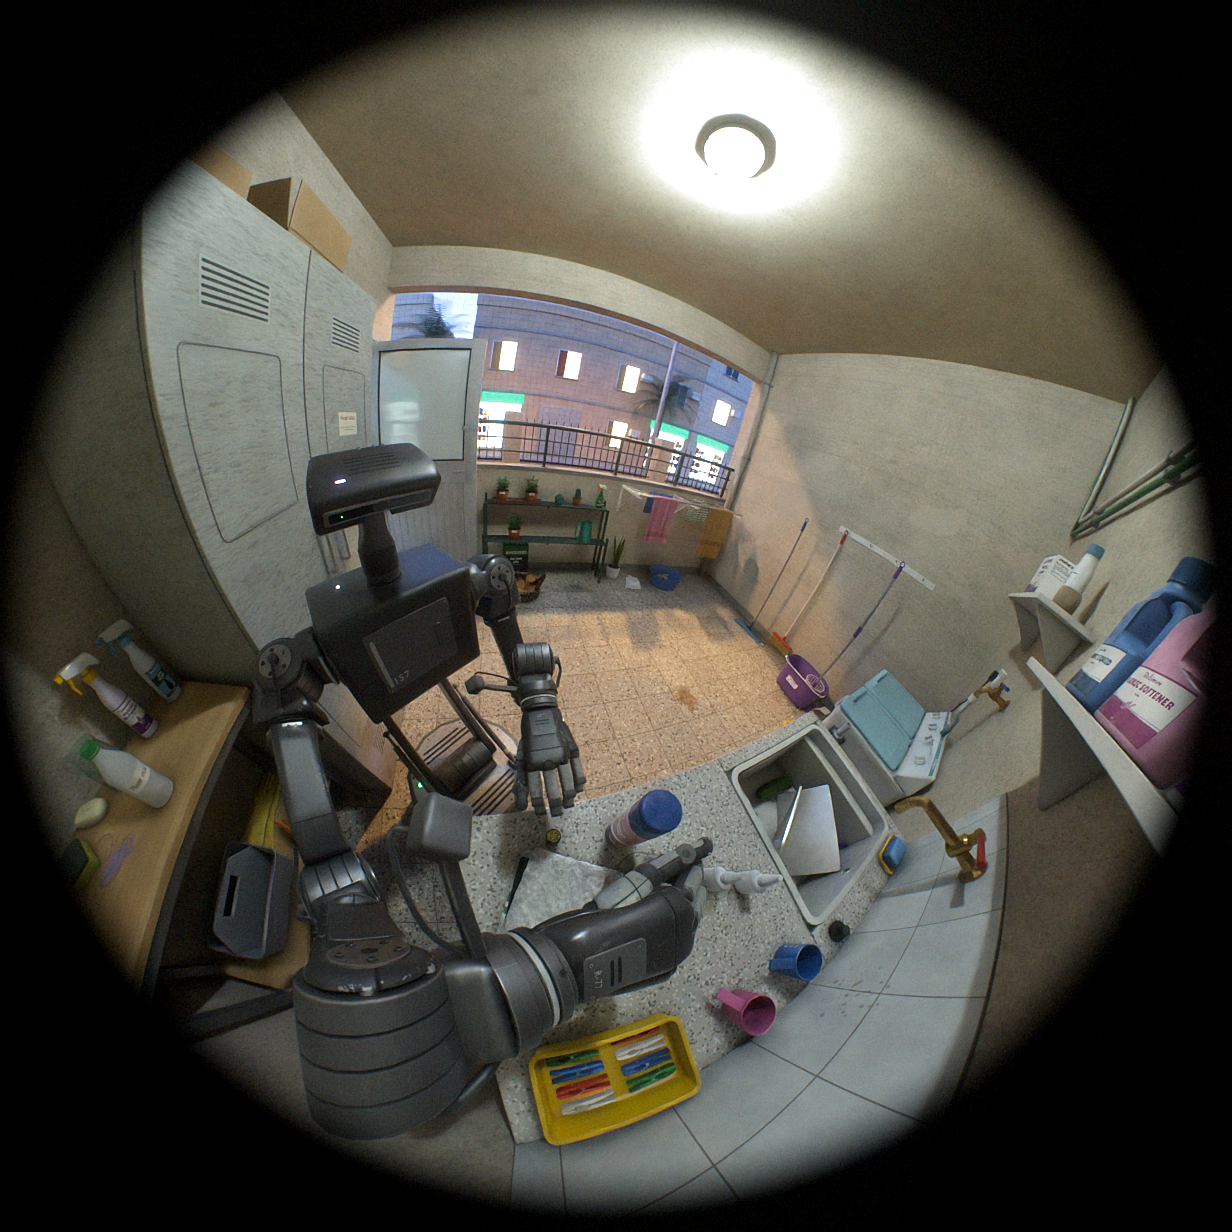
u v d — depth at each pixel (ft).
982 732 1.178
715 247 2.435
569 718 4.800
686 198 1.437
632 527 9.286
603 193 1.550
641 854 1.152
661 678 6.085
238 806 0.986
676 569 11.057
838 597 5.828
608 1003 0.461
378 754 2.722
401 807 2.707
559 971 0.192
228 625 0.858
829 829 1.417
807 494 6.453
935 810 0.633
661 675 6.164
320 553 1.901
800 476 6.574
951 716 2.319
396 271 2.538
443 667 1.587
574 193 1.560
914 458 3.375
